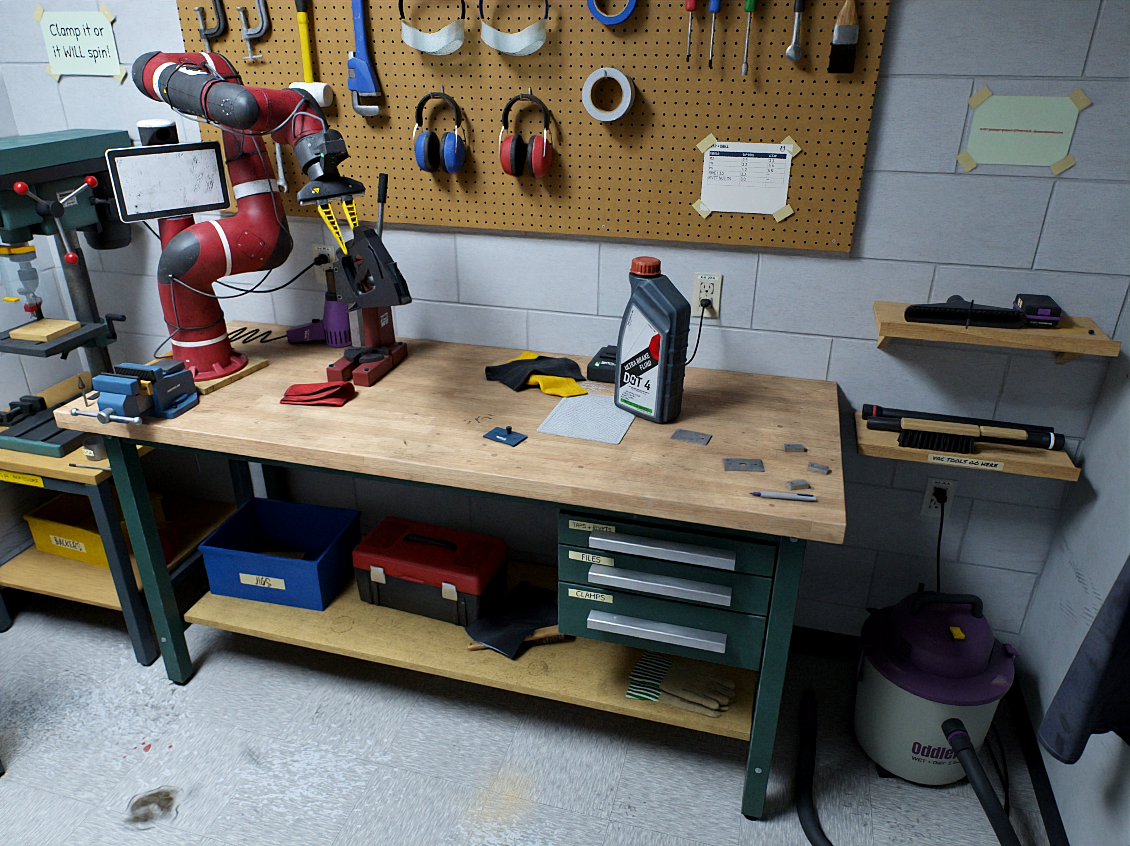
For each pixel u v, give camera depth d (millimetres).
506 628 2232
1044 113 1726
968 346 1969
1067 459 1881
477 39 1956
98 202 2263
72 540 2510
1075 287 1851
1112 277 1822
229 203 2011
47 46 2305
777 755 2131
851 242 1918
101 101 2340
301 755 2131
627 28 1855
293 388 1998
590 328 2220
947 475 2119
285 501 2531
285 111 1667
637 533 1697
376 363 2095
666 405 1840
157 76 1762
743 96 1849
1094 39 1651
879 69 1776
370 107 2059
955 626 1928
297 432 1828
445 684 2361
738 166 1913
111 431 1905
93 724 2226
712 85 1857
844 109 1804
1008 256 1862
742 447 1763
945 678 1910
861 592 2335
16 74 2379
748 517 1537
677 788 2039
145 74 1796
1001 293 1899
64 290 2676
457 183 2122
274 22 2075
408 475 1718
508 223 2130
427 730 2207
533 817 1964
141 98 2300
